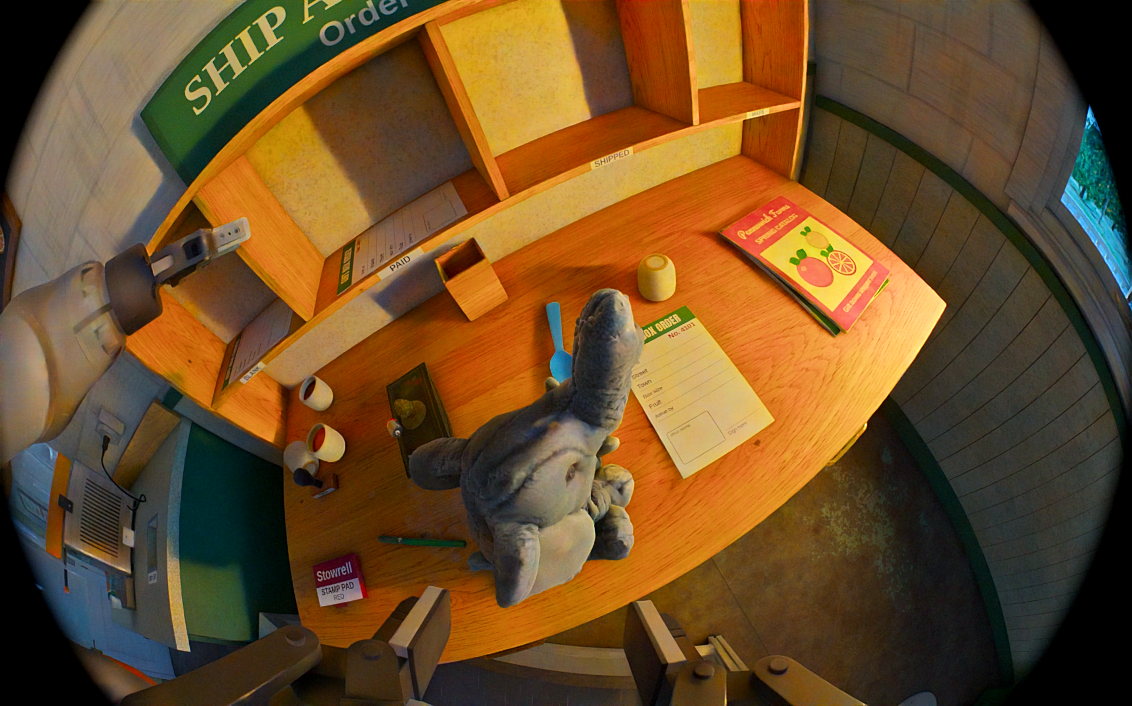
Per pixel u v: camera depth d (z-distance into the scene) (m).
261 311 0.470
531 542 0.188
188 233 0.297
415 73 0.349
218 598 0.314
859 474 0.805
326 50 0.250
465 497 0.220
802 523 0.800
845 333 0.374
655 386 0.426
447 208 0.432
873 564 0.610
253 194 0.307
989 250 0.301
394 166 0.438
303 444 0.470
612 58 0.437
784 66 0.417
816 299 0.413
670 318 0.479
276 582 0.514
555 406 0.216
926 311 0.345
